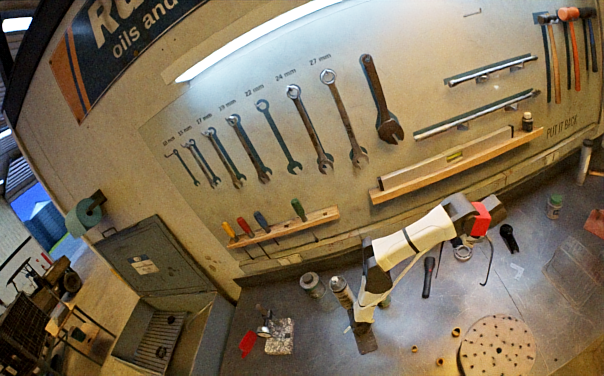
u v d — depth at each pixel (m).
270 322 0.834
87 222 0.830
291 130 0.697
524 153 0.660
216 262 1.099
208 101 0.658
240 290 1.226
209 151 0.748
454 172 0.652
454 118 0.632
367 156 0.679
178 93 0.668
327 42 0.557
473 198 0.769
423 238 0.405
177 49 0.592
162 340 1.112
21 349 1.069
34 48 0.494
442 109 0.623
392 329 0.637
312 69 0.599
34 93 0.631
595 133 0.519
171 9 0.520
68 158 0.827
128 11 0.507
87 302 3.443
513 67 0.491
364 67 0.585
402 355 0.542
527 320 0.386
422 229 0.411
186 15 0.535
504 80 0.537
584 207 0.467
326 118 0.671
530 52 0.461
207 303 1.211
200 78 0.643
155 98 0.677
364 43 0.550
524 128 0.575
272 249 0.976
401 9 0.486
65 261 4.170
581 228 0.432
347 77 0.604
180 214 0.942
